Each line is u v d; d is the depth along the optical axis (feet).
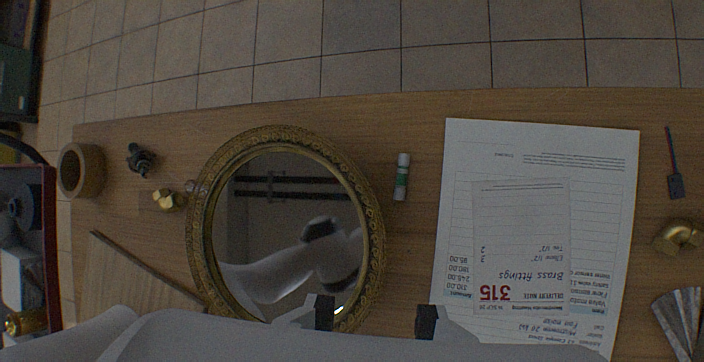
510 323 1.310
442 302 1.400
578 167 1.239
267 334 0.488
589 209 1.223
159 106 5.579
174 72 5.482
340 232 1.431
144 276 1.926
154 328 0.461
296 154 1.501
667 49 3.251
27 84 6.731
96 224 2.154
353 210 1.414
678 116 1.130
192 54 5.358
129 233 2.033
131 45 5.890
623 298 1.190
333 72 4.544
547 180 1.272
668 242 1.071
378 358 0.459
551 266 1.261
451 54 4.058
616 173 1.191
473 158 1.370
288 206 1.509
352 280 1.412
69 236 6.491
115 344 0.402
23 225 2.378
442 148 1.433
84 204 2.205
